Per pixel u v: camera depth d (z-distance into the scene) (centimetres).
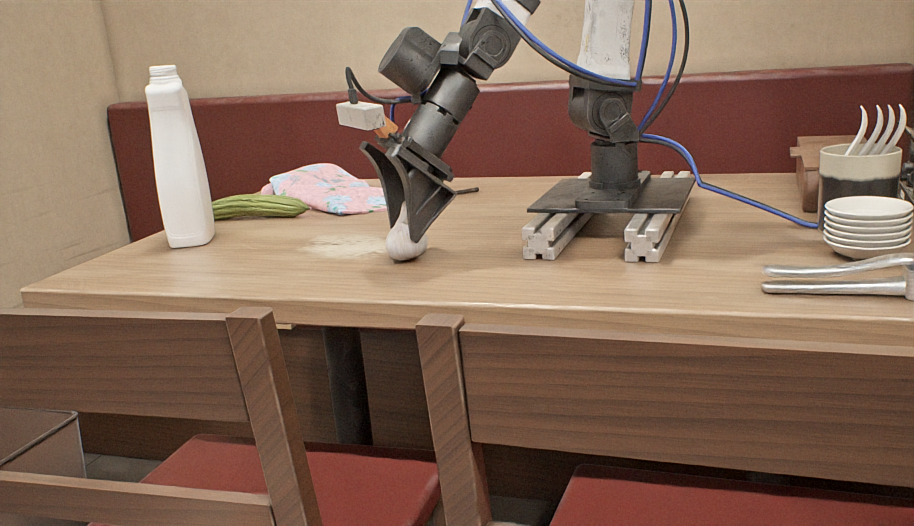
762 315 83.5
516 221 126.3
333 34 215.1
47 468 177.2
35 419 190.2
